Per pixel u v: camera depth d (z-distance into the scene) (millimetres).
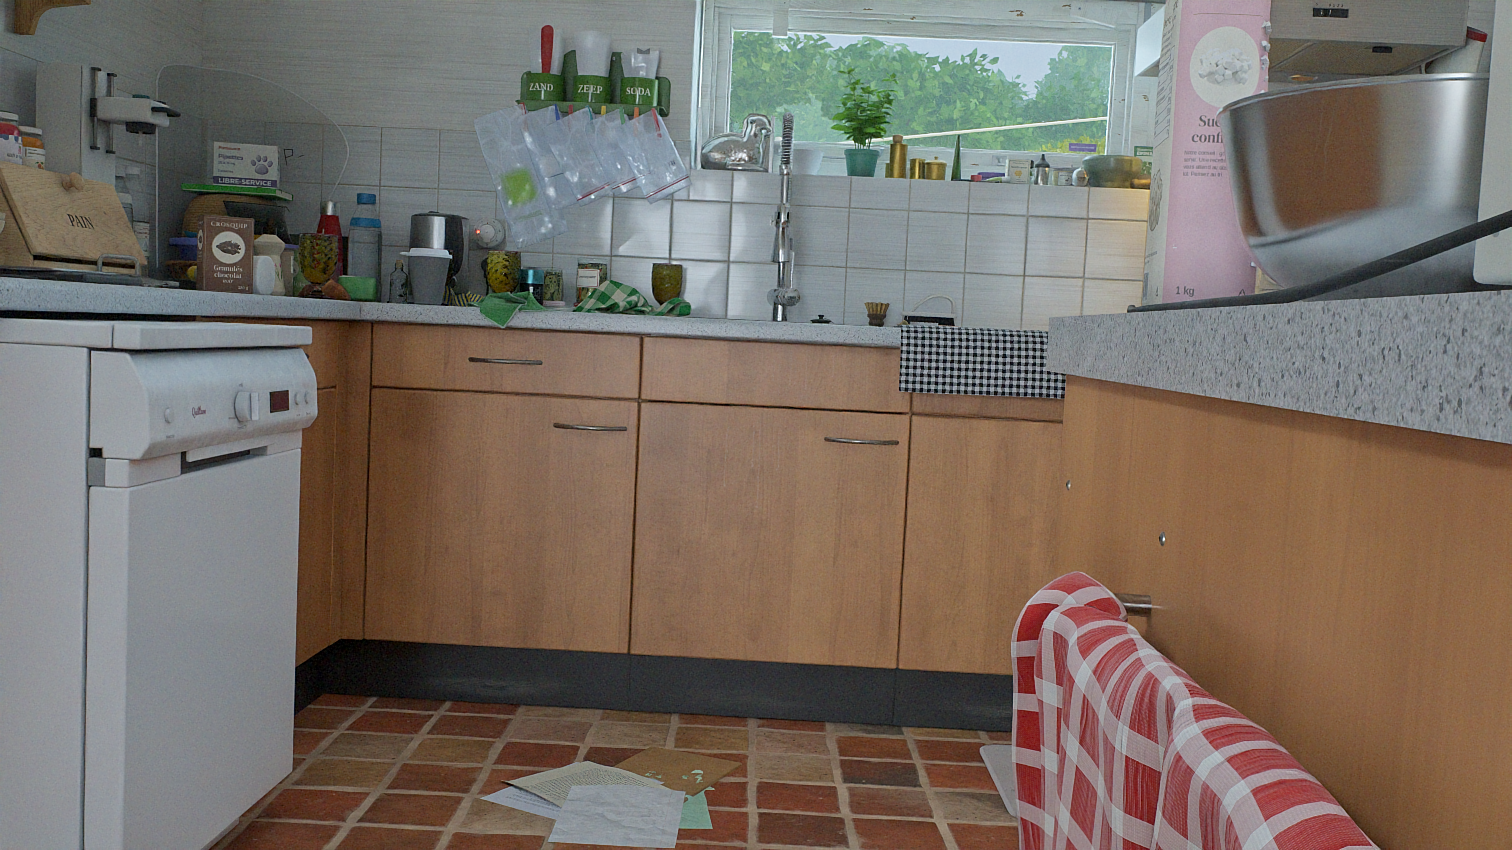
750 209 3612
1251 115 736
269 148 3453
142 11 3307
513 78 3618
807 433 3065
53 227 2435
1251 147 741
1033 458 3054
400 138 3627
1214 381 621
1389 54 3191
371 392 3089
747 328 3018
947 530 3070
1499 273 562
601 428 3044
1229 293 909
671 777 2711
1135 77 3727
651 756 2836
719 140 3661
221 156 3431
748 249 3619
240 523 2052
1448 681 413
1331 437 513
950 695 3145
